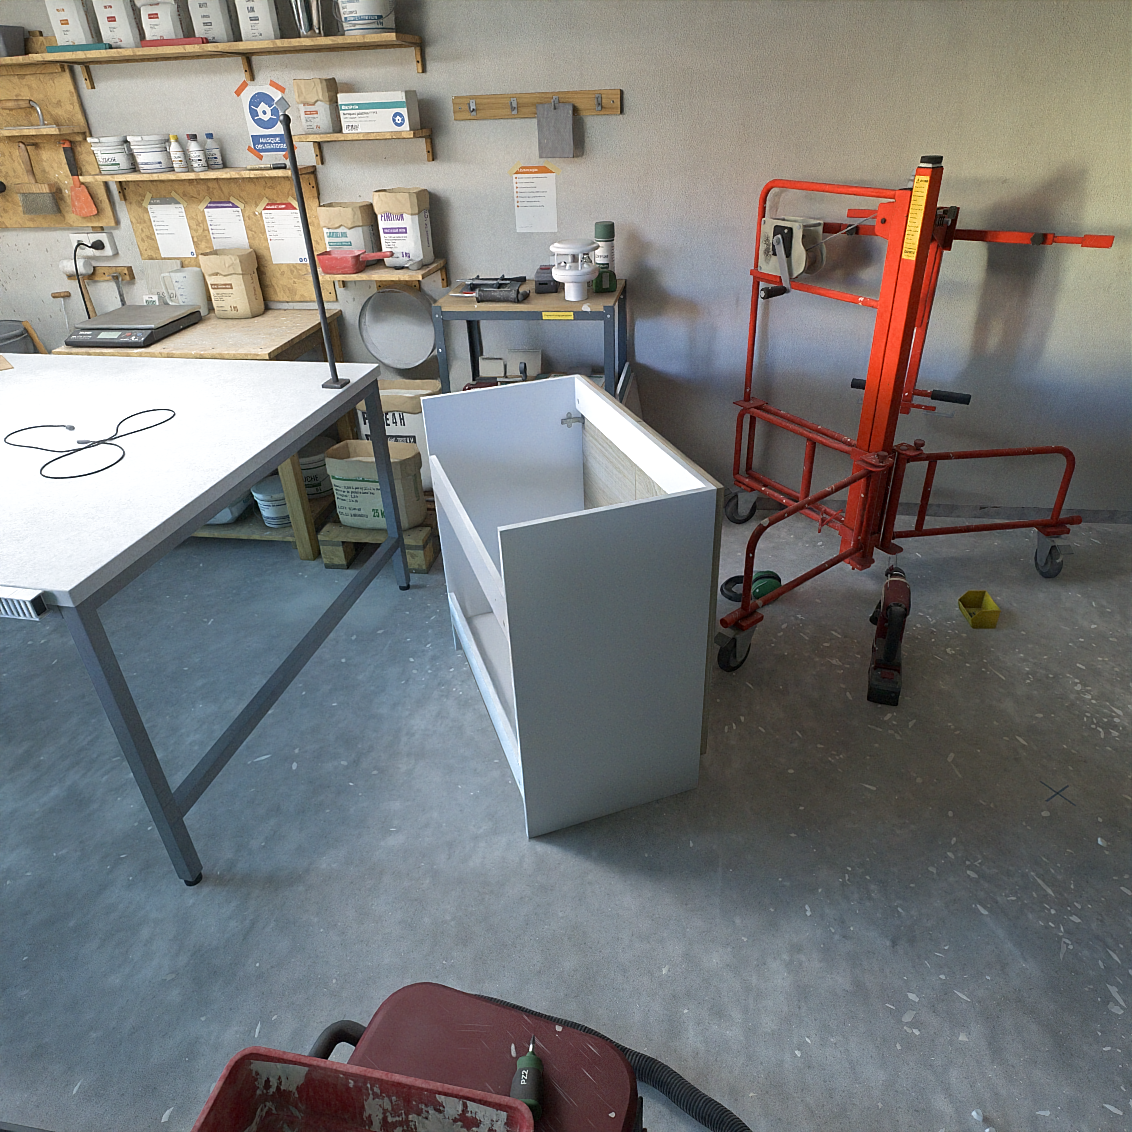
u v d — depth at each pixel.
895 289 2.261
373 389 2.449
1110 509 3.014
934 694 2.252
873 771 2.014
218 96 2.786
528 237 2.857
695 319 2.908
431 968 1.608
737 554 2.956
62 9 2.577
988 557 2.868
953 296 2.726
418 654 2.507
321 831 1.919
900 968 1.570
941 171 2.082
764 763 2.052
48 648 2.614
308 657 2.196
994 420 2.916
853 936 1.632
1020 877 1.734
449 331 3.084
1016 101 2.420
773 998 1.528
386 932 1.681
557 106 2.588
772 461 3.138
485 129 2.700
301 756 2.140
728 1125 1.247
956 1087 1.383
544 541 1.495
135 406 2.197
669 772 1.929
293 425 2.021
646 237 2.792
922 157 2.073
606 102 2.585
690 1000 1.531
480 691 2.159
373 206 2.891
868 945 1.613
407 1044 0.941
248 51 2.626
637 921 1.680
